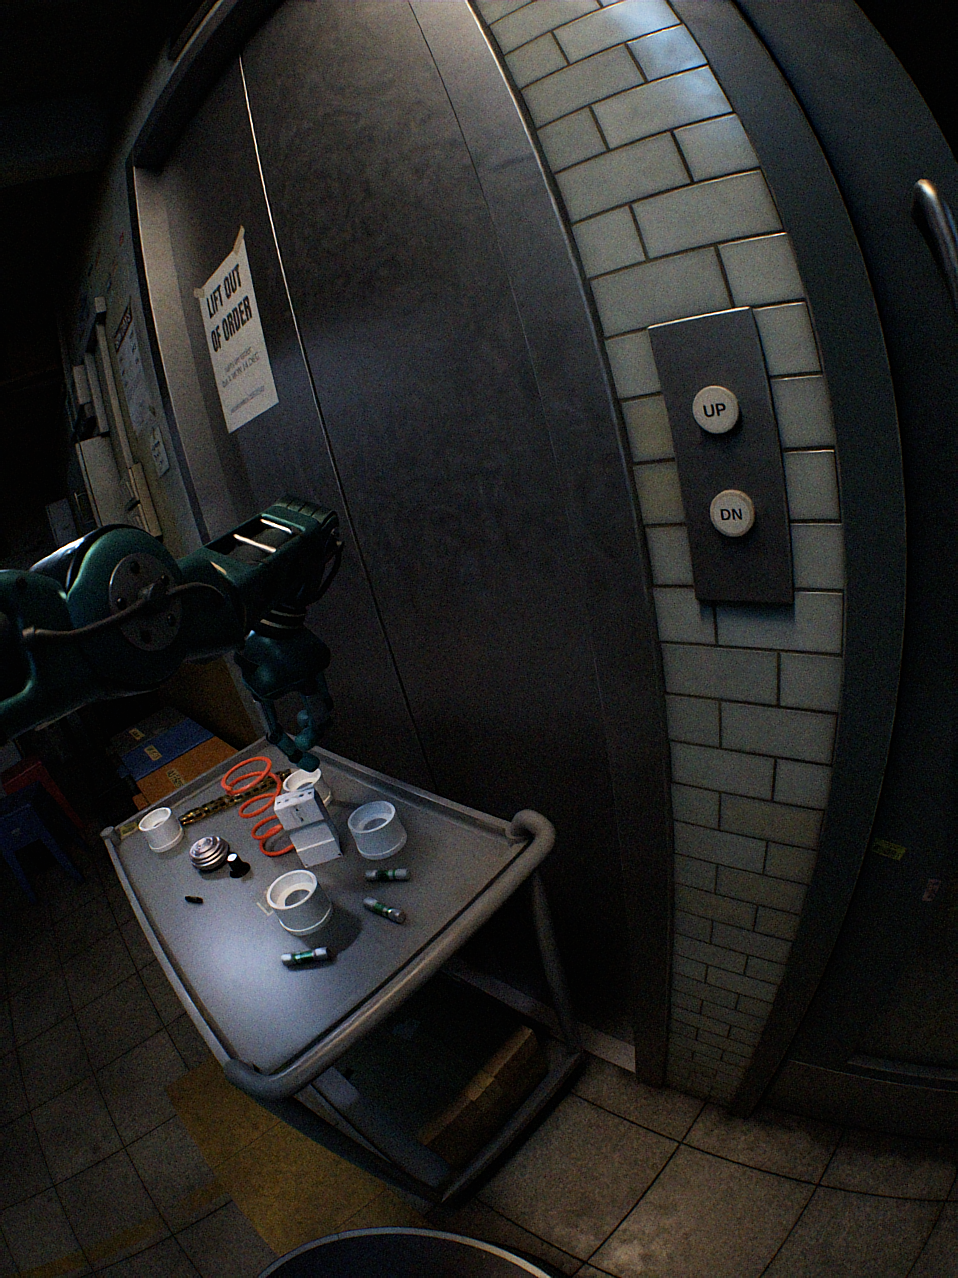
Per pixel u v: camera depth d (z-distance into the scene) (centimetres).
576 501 39.5
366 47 31.7
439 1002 77.1
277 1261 34.3
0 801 168.7
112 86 52.9
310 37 33.4
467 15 20.4
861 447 23.9
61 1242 30.1
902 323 20.6
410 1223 54.7
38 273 130.9
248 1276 39.0
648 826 48.7
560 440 37.9
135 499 112.5
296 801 60.2
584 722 58.1
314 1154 70.8
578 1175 60.3
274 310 62.8
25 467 250.0
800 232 19.8
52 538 249.3
